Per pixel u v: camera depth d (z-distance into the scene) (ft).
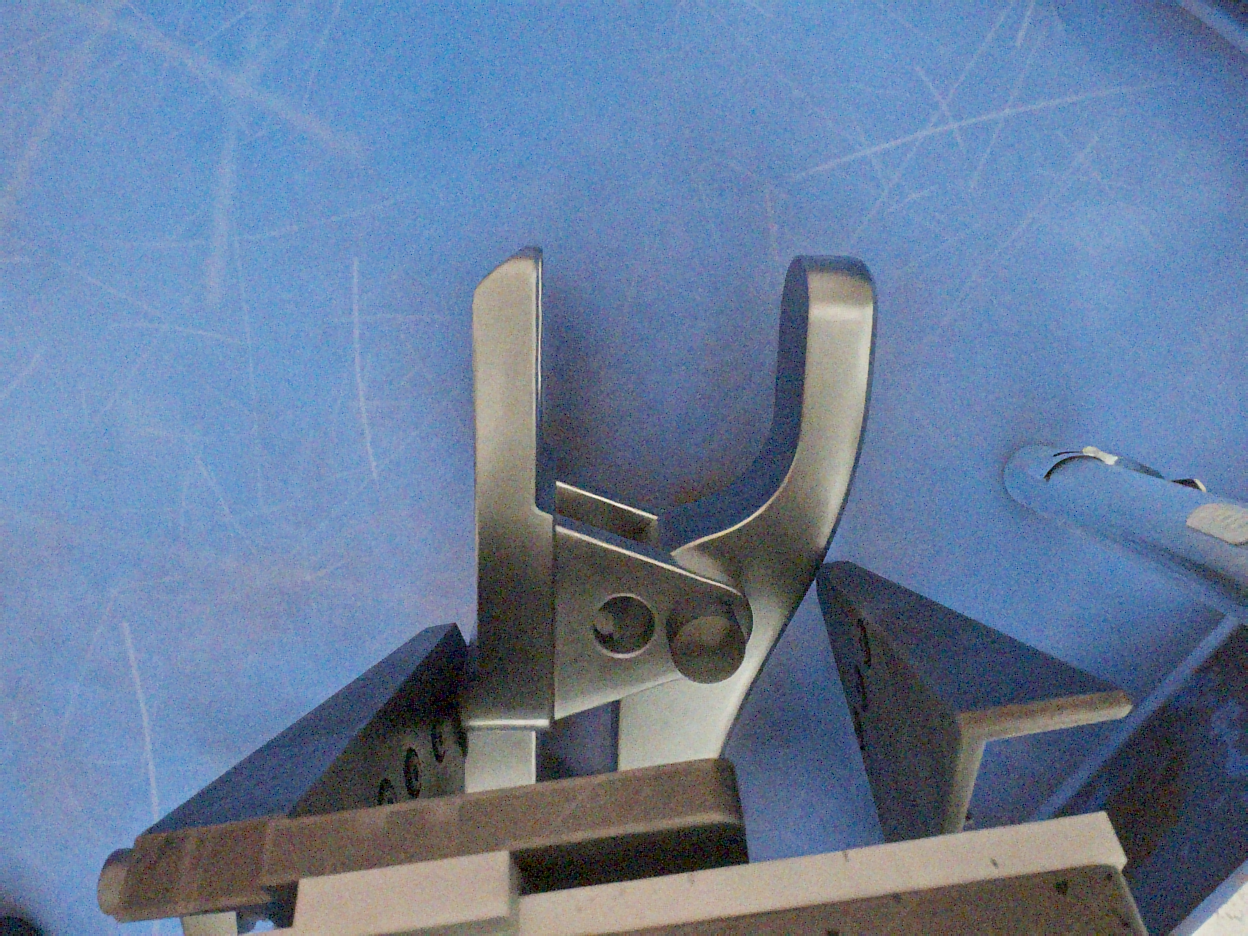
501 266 0.532
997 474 0.711
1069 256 0.688
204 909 0.348
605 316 0.741
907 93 0.693
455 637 0.670
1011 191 0.689
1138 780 0.670
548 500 0.591
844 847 0.757
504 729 0.602
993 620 0.722
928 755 0.409
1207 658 0.697
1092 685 0.360
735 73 0.709
